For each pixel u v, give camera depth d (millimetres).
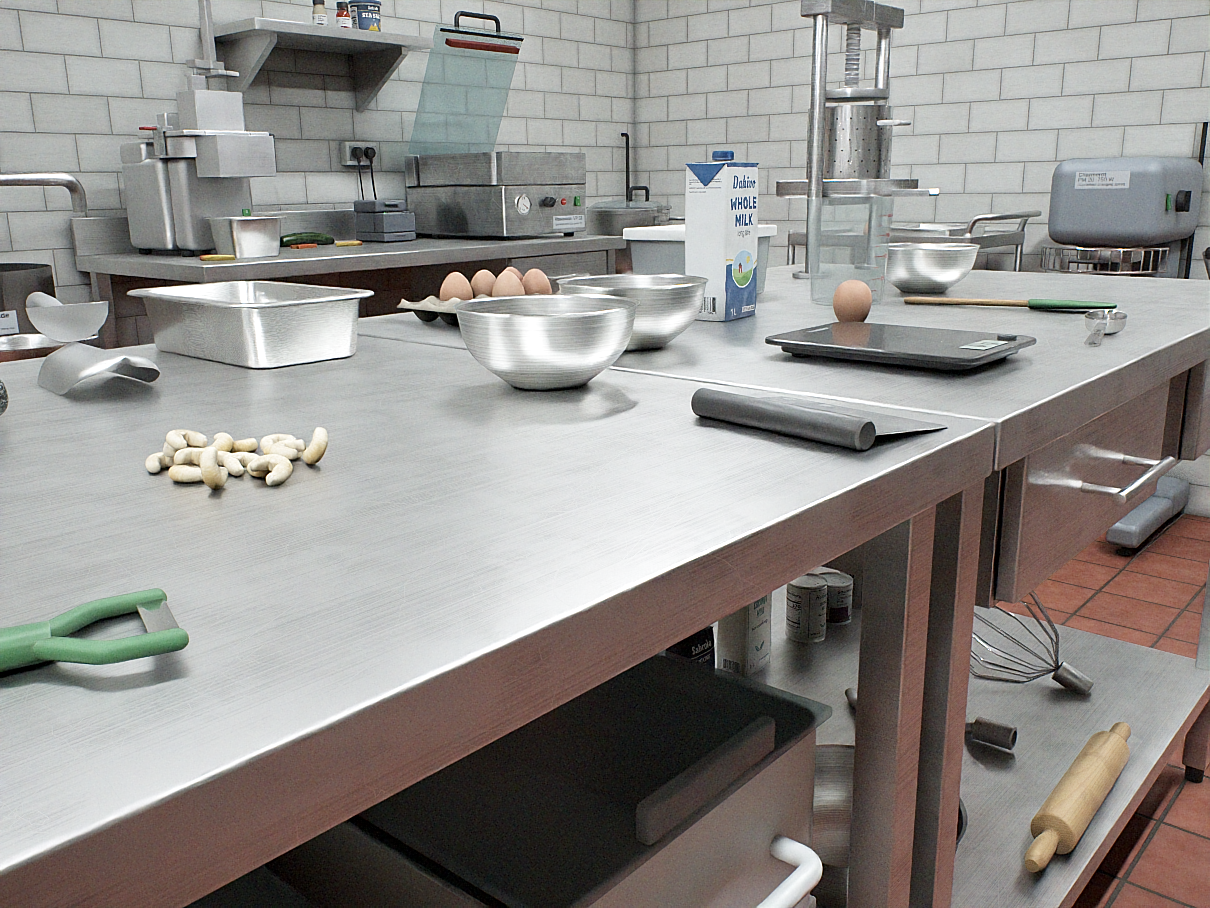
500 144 3939
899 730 783
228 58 3068
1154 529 3046
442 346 1155
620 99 4396
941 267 1543
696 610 494
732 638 1788
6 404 774
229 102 2676
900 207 3773
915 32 3613
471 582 459
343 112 3414
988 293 1582
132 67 2895
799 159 4003
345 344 1063
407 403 840
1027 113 3422
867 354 964
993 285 1699
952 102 3576
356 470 643
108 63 2846
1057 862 1305
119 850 293
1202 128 3083
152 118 2957
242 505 575
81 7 2773
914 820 895
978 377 915
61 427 773
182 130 2576
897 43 3662
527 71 3984
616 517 545
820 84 1792
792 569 557
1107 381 934
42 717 346
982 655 1874
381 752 360
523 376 860
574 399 846
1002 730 1550
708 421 761
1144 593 2711
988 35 3455
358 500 581
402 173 3626
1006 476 869
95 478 634
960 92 3552
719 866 688
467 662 386
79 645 372
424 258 2867
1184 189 2940
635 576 463
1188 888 1587
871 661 787
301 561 488
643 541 508
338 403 844
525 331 827
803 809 772
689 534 517
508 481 614
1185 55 3097
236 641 402
